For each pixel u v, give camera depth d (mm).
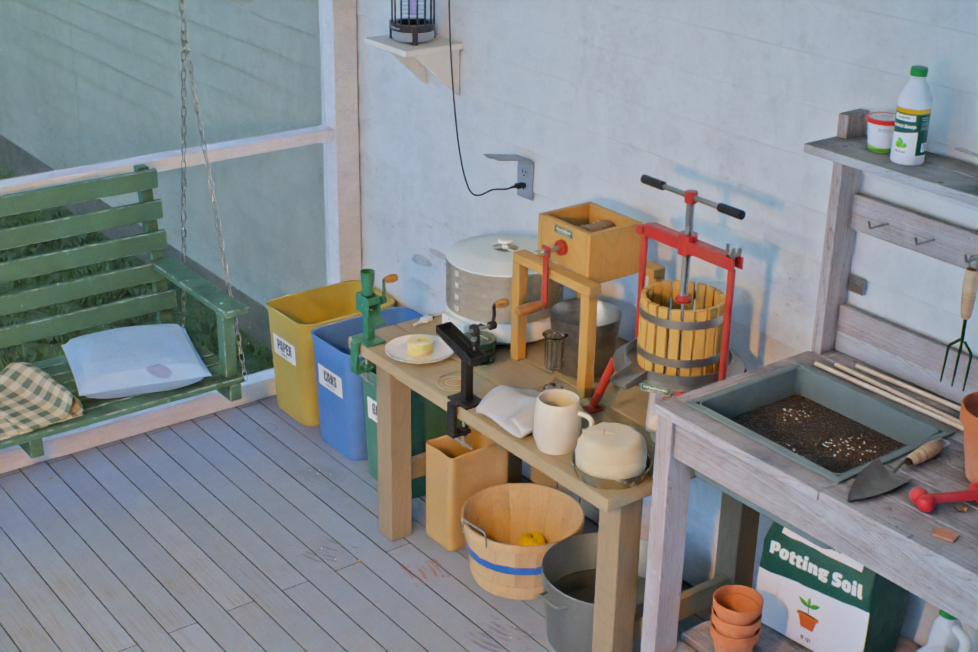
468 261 3792
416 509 4263
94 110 6655
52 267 4105
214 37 5490
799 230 3309
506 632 3705
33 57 7145
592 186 3877
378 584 3899
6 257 6518
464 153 4318
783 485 2765
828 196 3214
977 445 2659
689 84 3491
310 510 4249
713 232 3542
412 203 4617
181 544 4067
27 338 4097
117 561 3983
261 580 3908
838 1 3064
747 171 3396
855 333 3199
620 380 3318
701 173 3531
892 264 3115
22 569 3940
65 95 6911
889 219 3050
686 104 3509
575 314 3763
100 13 6336
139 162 4352
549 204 4049
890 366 3140
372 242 4882
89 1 6388
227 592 3852
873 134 2926
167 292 4320
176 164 4424
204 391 4009
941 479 2719
